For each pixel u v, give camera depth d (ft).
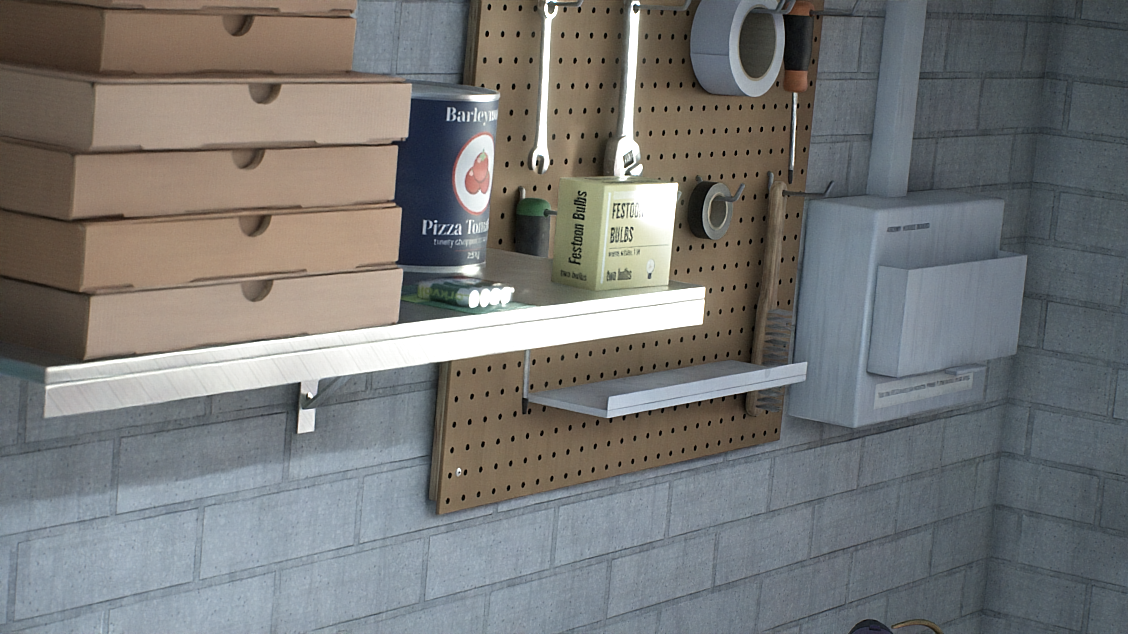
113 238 5.921
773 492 10.830
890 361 10.565
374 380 8.600
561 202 7.711
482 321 7.071
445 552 9.061
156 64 6.074
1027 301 12.412
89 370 5.906
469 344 7.040
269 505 8.272
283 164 6.348
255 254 6.300
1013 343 11.377
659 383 9.580
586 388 9.354
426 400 8.842
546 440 9.300
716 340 10.122
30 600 7.492
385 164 6.642
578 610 9.789
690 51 9.593
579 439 9.467
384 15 8.355
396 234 6.705
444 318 6.939
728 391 9.607
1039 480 12.444
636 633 10.142
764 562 10.860
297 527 8.399
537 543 9.504
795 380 9.992
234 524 8.151
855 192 10.997
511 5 8.744
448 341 6.963
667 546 10.227
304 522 8.423
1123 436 12.200
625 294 7.641
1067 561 12.396
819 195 10.121
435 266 7.740
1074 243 12.264
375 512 8.712
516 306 7.214
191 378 6.181
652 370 9.788
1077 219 12.247
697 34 9.568
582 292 7.605
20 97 5.939
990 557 12.609
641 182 7.775
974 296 11.002
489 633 9.348
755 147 10.134
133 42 6.001
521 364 9.106
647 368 9.758
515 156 8.892
